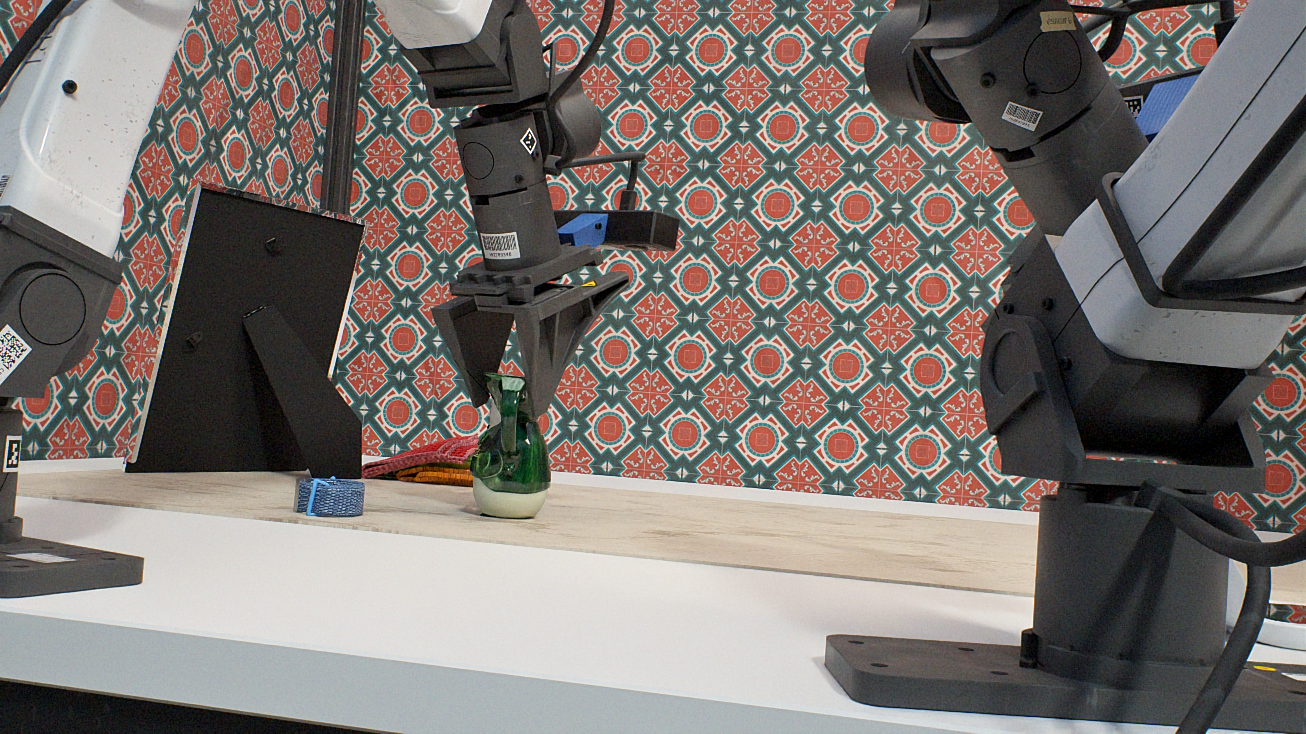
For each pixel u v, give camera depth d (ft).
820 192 5.007
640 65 5.210
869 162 4.968
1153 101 1.921
